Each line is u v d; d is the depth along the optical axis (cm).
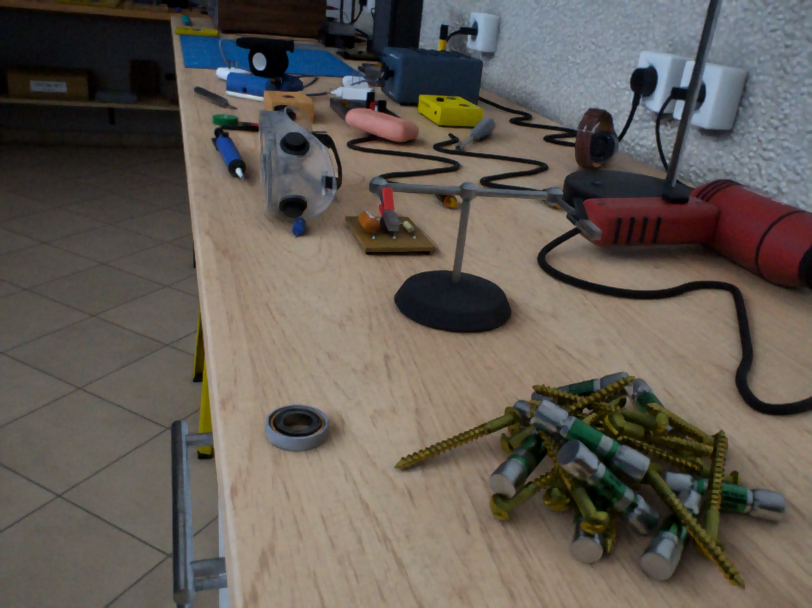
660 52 100.0
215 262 56.2
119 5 352.3
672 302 57.8
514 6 144.8
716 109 87.8
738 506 34.0
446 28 139.0
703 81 91.0
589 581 29.8
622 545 31.9
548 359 47.0
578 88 123.2
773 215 62.1
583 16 121.0
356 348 45.8
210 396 43.5
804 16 79.4
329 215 69.2
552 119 131.8
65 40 393.7
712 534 31.6
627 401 43.1
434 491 34.0
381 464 35.4
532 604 28.4
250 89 118.3
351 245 62.5
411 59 124.8
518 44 143.7
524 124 121.1
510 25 146.7
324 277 55.6
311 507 32.2
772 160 84.1
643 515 31.8
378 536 30.9
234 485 33.0
